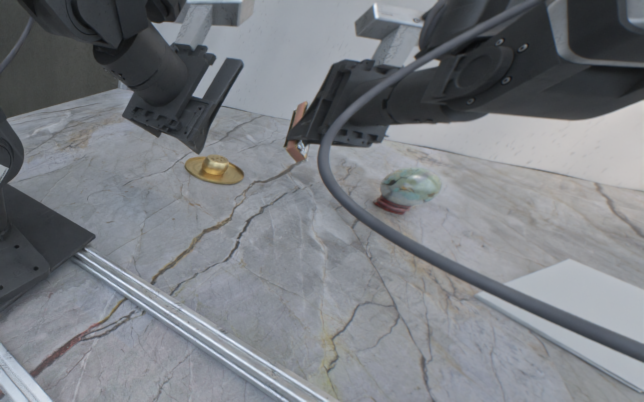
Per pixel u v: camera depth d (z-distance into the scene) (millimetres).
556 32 178
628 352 101
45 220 355
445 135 633
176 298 294
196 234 379
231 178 508
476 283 128
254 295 299
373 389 226
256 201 449
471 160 599
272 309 285
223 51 842
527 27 193
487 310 290
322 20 675
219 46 841
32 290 298
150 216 410
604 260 355
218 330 243
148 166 543
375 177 526
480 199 470
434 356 249
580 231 403
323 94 373
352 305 291
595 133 515
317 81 732
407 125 658
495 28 222
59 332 260
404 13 318
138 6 211
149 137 668
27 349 246
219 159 515
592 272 330
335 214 425
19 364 216
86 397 217
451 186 504
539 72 182
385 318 279
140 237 372
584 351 252
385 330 269
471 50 234
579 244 380
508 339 264
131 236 373
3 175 248
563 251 367
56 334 258
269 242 369
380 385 228
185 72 307
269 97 811
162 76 286
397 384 229
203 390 223
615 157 508
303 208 436
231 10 280
